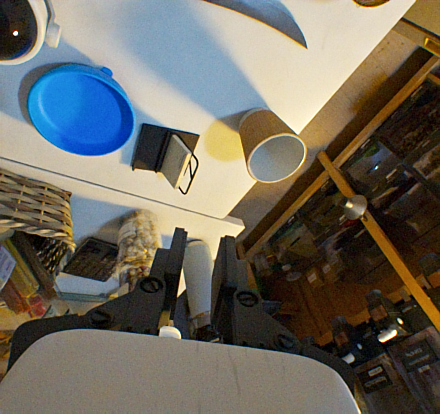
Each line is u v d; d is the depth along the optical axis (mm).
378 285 1815
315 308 2158
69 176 583
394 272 1753
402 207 1596
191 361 88
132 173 603
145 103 505
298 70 520
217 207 731
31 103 433
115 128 518
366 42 510
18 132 493
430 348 1111
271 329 122
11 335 800
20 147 512
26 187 538
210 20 436
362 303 1875
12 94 450
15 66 425
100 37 421
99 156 559
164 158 583
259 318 119
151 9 410
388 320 1167
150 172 611
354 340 1299
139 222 654
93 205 641
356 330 1354
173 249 143
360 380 1297
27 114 476
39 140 511
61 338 88
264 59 494
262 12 434
